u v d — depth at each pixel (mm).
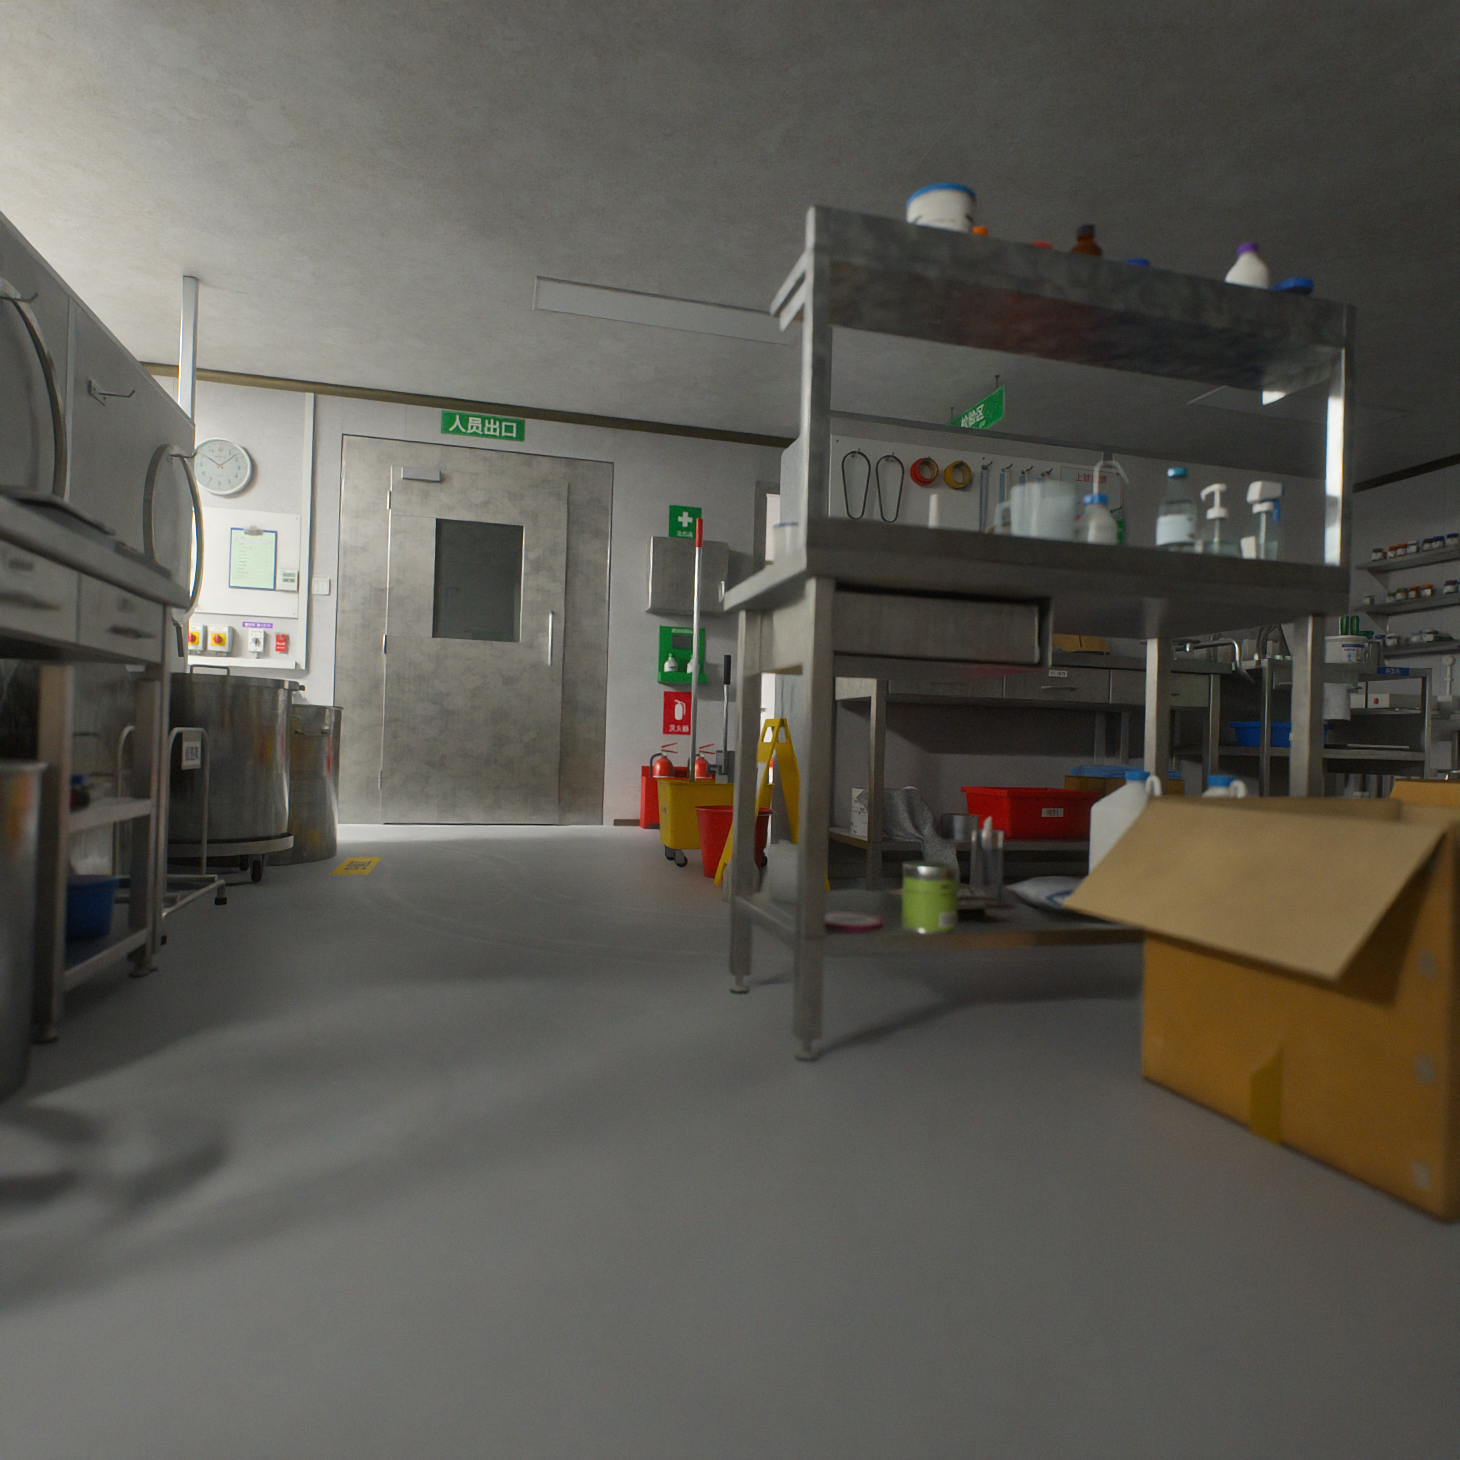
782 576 1573
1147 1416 719
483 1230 961
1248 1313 856
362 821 5194
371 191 3281
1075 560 1599
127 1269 874
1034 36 2482
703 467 5690
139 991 1791
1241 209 3237
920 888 1568
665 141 2961
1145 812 1445
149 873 1900
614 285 3908
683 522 5658
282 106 2848
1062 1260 936
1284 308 1712
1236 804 1515
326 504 5140
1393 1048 1085
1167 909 1242
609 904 2888
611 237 3536
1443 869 1038
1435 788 2168
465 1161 1116
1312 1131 1179
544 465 5449
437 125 2915
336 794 3795
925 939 1560
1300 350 1761
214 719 2924
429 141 2995
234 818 2964
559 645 5431
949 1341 803
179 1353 759
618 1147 1166
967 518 3741
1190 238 3428
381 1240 936
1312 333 1729
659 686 5621
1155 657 2163
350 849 4060
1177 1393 746
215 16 2496
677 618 5649
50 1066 1386
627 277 3838
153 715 1899
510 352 4620
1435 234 3355
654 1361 766
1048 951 2391
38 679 2263
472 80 2711
